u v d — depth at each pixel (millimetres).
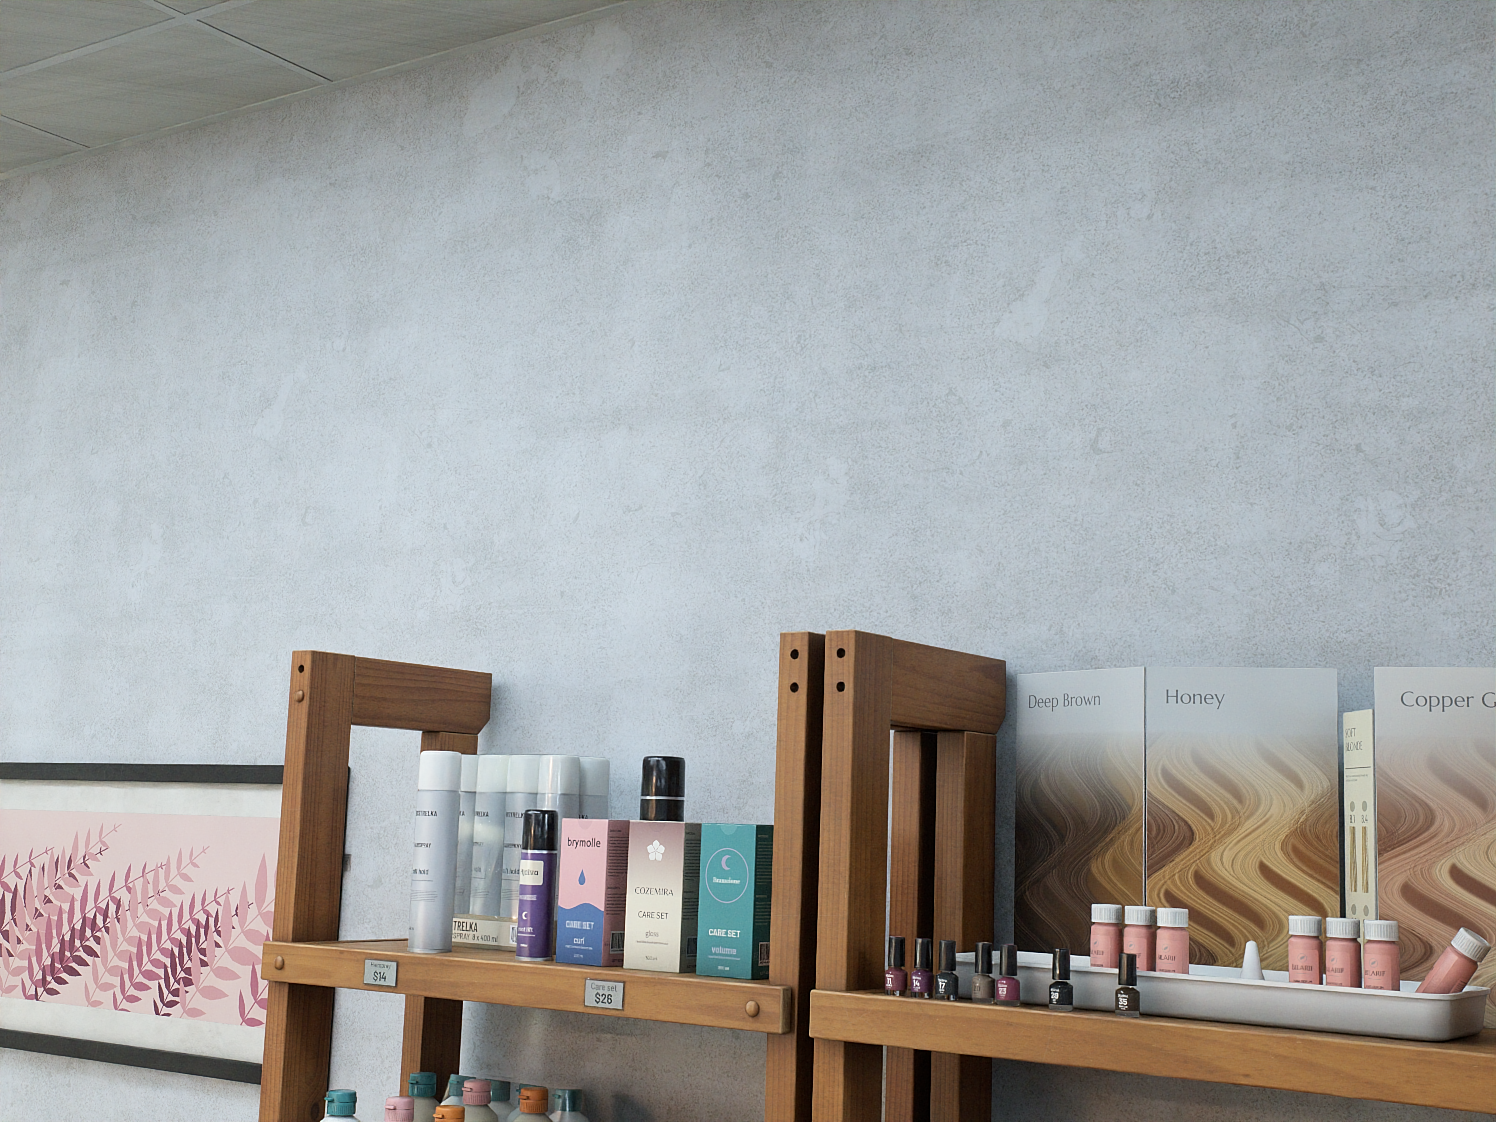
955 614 2258
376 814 2759
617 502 2580
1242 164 2128
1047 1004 1802
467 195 2824
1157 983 1738
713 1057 2370
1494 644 1906
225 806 2928
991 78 2331
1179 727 1959
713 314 2529
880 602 2320
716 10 2596
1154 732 1966
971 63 2350
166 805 3007
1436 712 1818
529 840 2182
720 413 2500
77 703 3189
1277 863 1914
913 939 2102
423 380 2825
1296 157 2093
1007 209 2293
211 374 3106
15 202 3487
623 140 2662
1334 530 2013
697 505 2501
